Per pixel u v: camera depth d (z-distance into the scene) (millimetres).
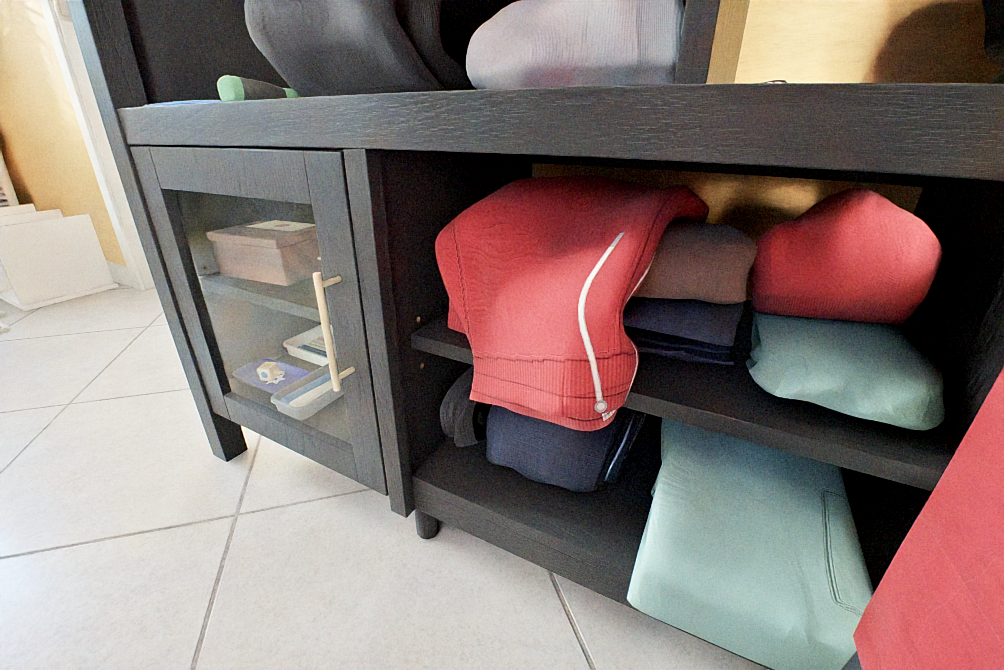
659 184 670
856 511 477
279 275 651
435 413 600
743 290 379
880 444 333
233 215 726
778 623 329
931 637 148
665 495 407
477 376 456
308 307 580
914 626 157
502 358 421
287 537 654
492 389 439
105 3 512
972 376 328
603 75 379
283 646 512
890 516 401
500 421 547
